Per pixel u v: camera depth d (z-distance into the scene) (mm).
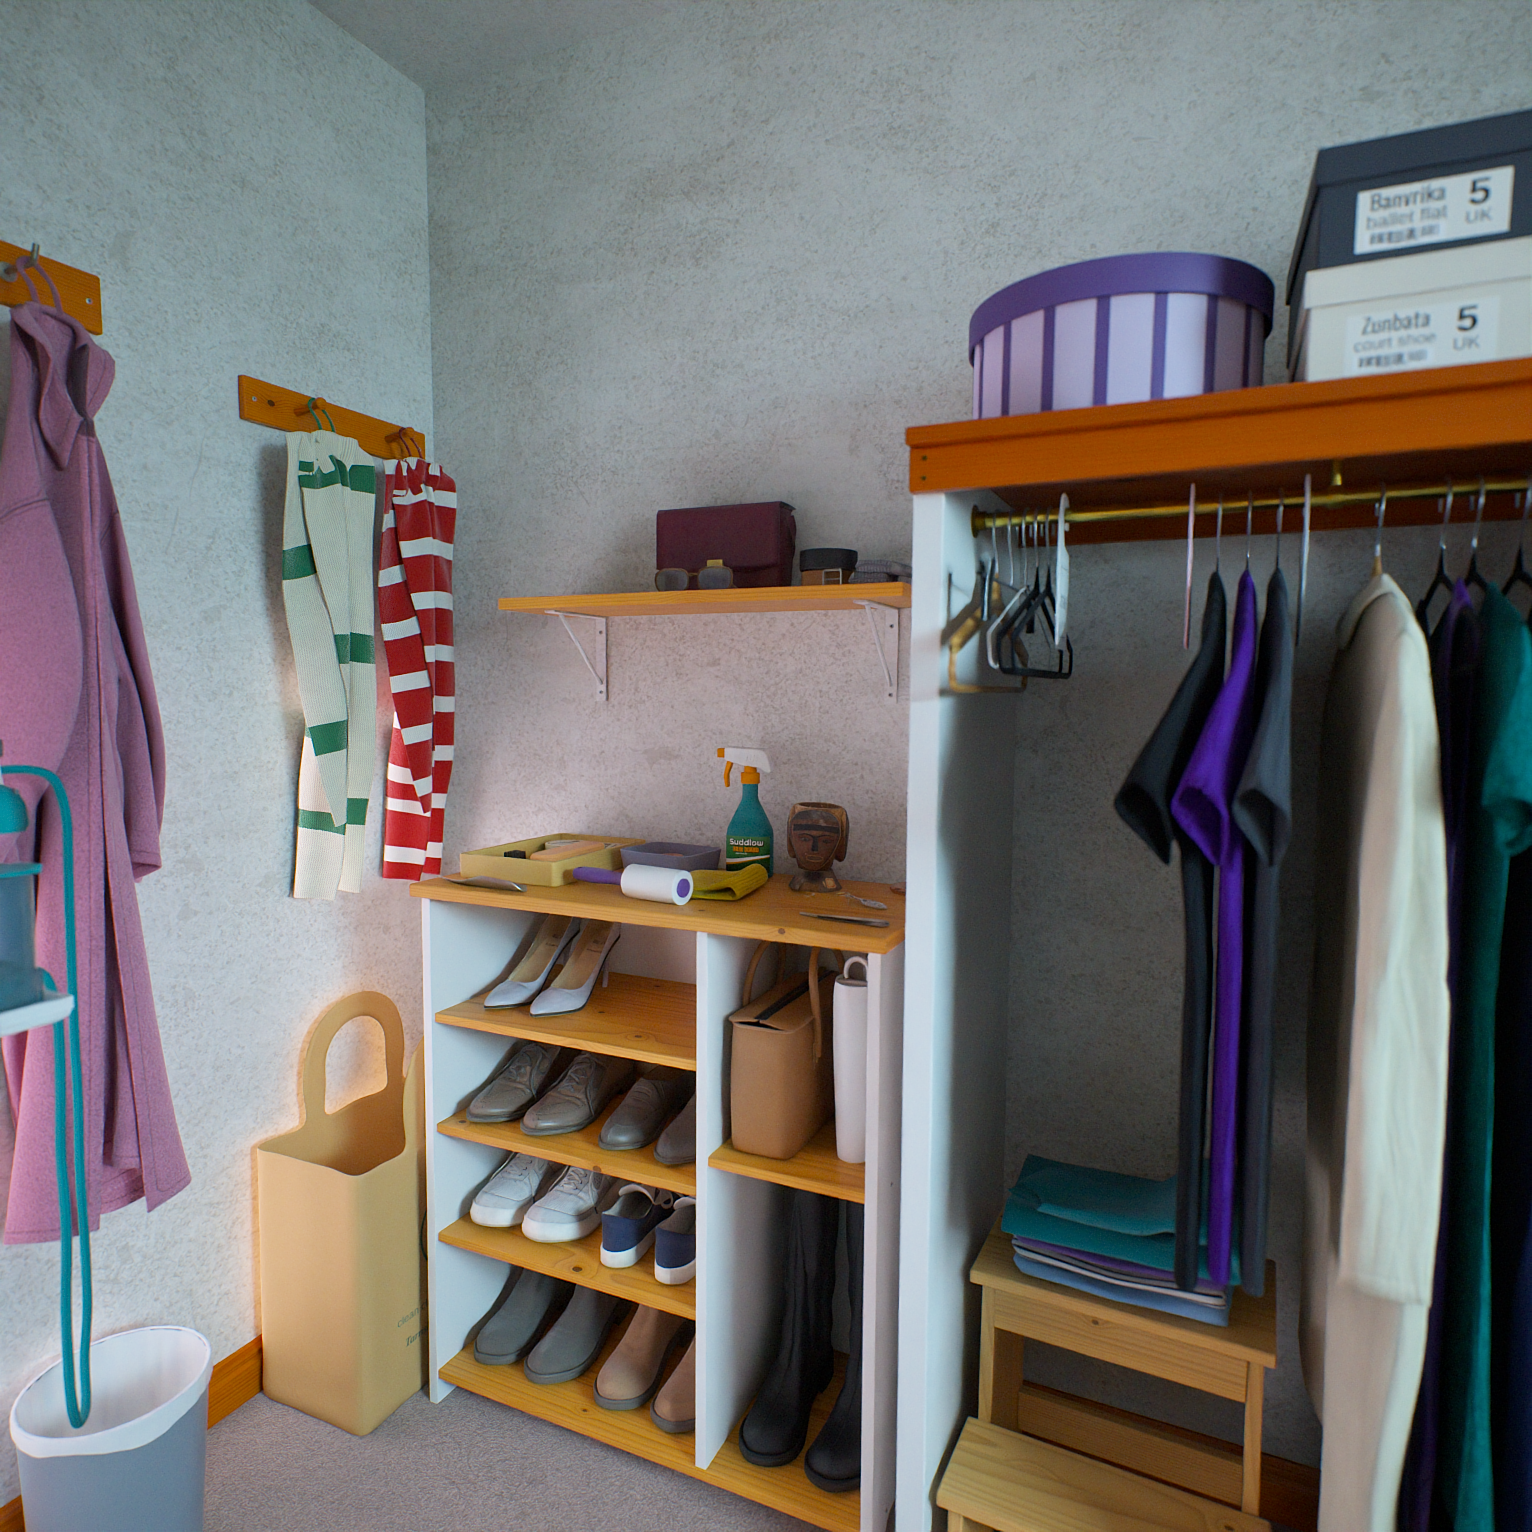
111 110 1435
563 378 1877
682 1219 1621
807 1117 1464
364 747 1786
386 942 1958
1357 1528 942
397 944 1985
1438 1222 943
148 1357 1470
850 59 1604
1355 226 953
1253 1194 963
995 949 1491
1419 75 1295
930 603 1140
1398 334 942
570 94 1827
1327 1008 1225
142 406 1487
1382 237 945
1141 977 1513
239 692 1647
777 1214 1684
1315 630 1384
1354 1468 974
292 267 1709
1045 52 1481
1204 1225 1207
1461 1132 965
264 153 1655
